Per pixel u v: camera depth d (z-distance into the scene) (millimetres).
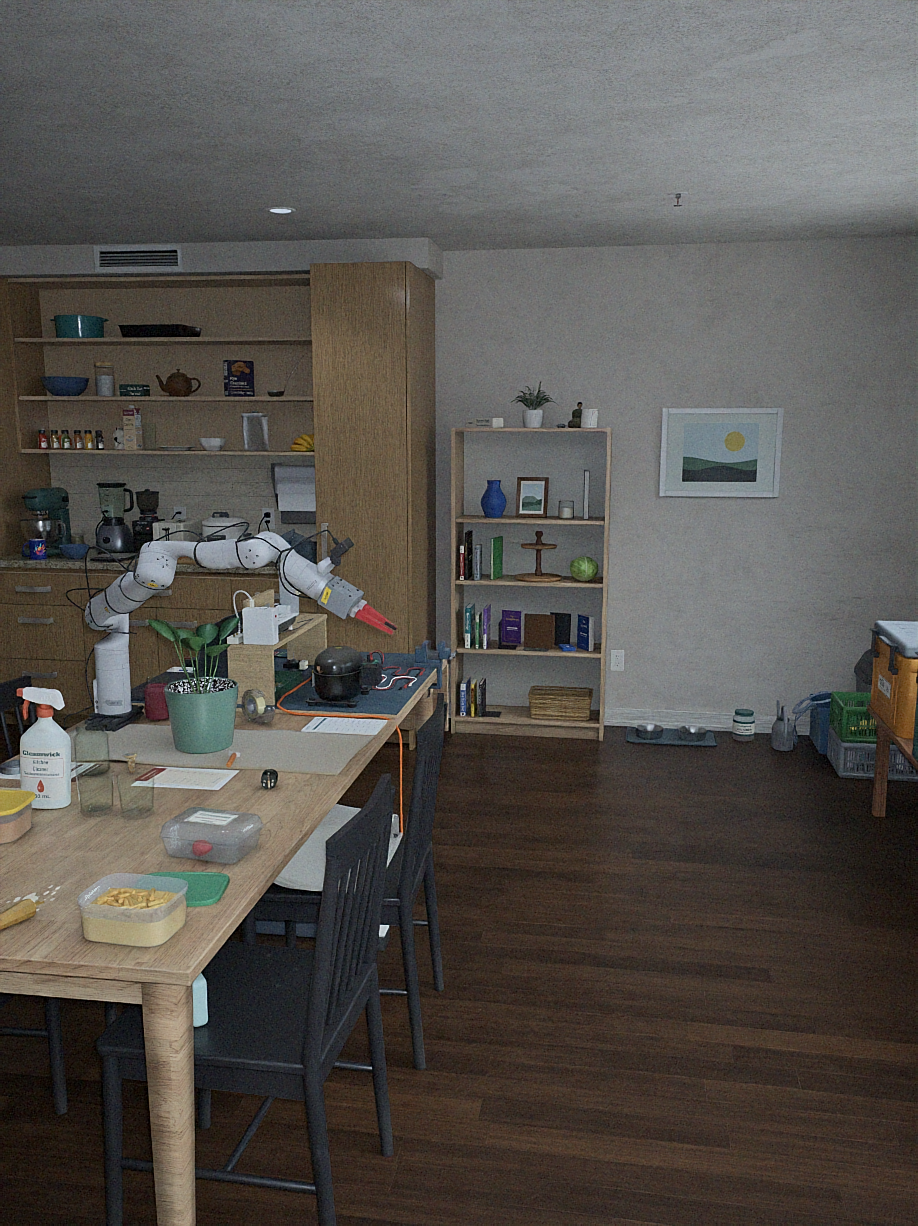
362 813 1949
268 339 5336
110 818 2273
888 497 5261
